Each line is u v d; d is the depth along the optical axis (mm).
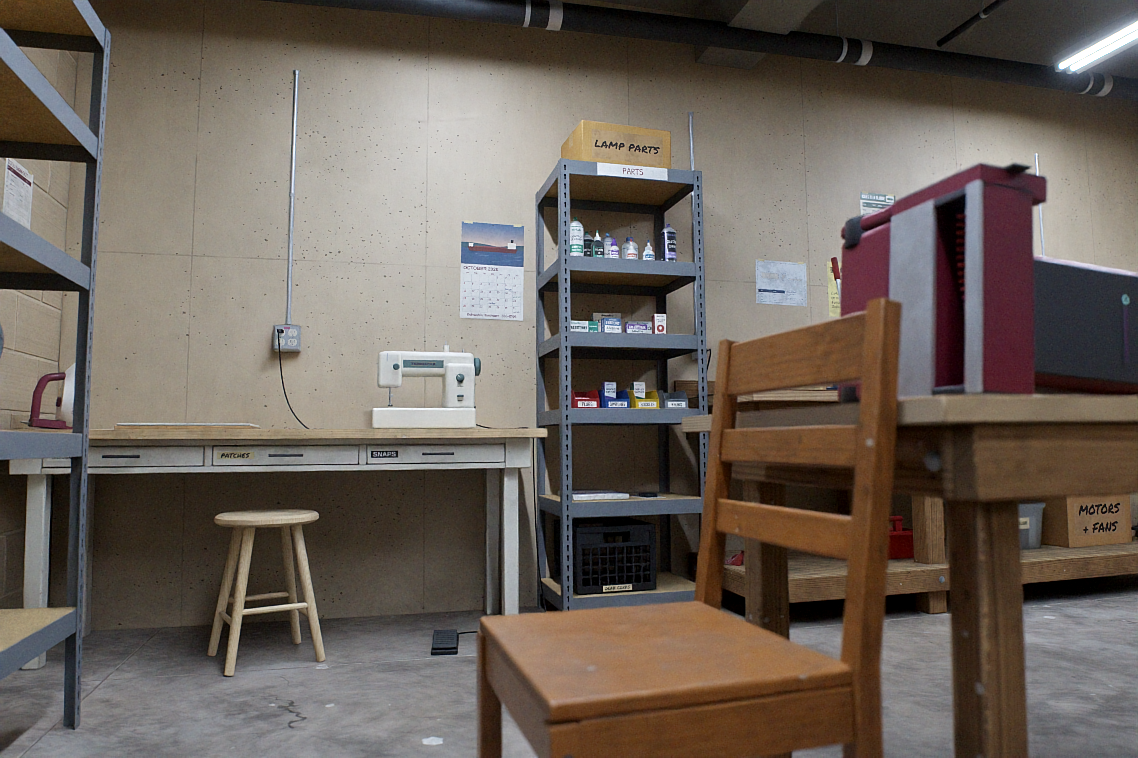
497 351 3397
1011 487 893
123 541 2950
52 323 2874
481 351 3379
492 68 3503
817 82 3952
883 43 3668
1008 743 908
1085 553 3293
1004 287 1009
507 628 1106
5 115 1821
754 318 3739
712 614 1182
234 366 3111
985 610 917
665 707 824
